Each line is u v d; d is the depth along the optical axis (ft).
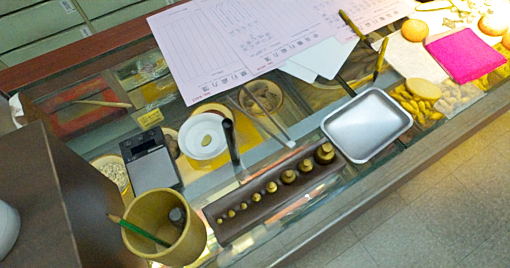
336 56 2.010
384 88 1.940
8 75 1.984
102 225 1.113
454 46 2.001
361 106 1.814
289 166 1.512
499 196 4.692
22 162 0.956
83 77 2.135
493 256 4.259
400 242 4.372
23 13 4.514
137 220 1.222
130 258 1.213
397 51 2.041
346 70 2.615
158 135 1.678
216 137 1.712
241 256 2.532
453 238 4.388
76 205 0.991
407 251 4.309
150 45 2.243
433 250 4.310
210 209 1.408
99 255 0.966
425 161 3.337
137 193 1.500
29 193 0.904
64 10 4.793
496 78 2.630
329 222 2.726
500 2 2.289
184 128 1.669
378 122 1.756
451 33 2.086
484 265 4.202
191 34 2.129
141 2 5.429
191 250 1.243
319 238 3.285
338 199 2.871
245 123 3.120
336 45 2.061
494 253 4.279
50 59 2.051
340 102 1.888
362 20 2.180
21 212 0.876
